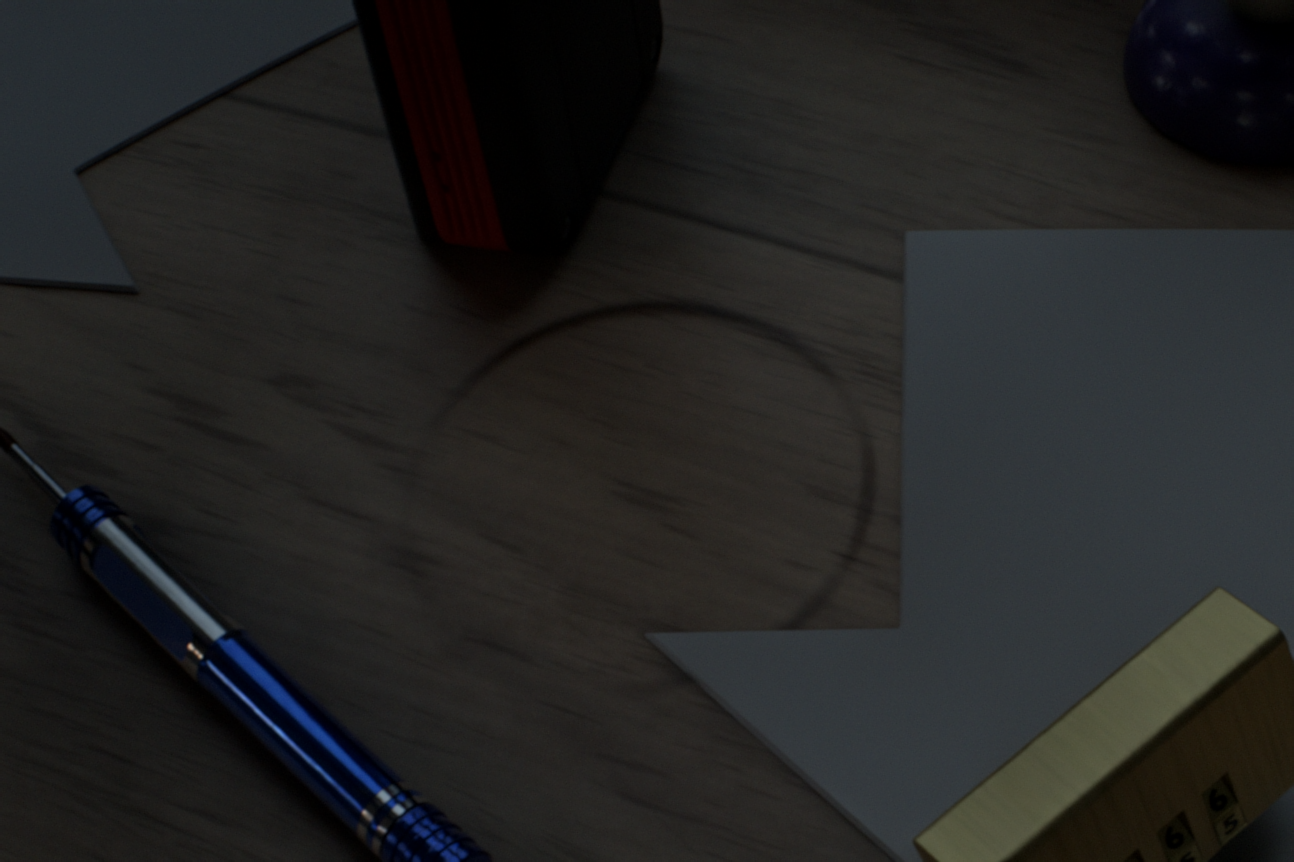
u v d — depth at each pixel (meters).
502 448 0.301
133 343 0.310
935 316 0.313
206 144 0.330
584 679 0.283
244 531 0.294
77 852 0.269
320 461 0.299
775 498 0.298
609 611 0.288
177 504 0.296
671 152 0.329
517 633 0.286
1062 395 0.306
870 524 0.296
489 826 0.273
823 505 0.297
